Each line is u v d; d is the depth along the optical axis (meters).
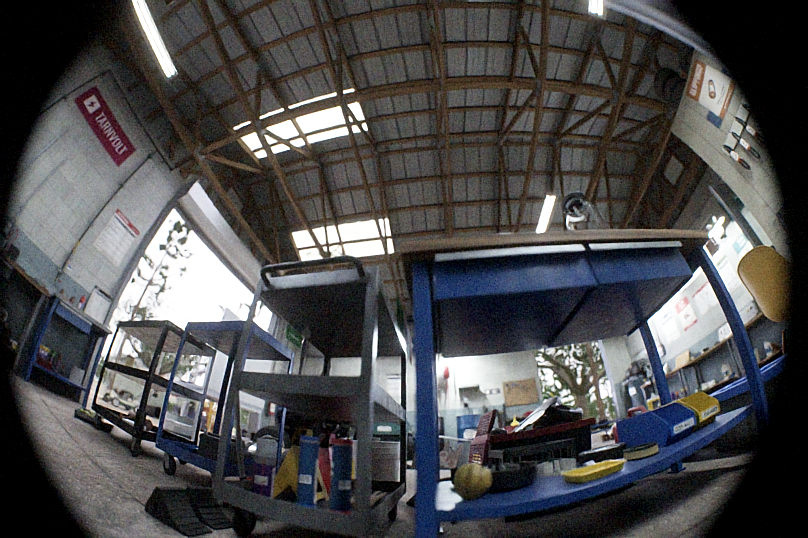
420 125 4.282
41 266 1.100
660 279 0.546
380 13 2.211
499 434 1.168
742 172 0.814
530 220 5.538
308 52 2.700
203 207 3.429
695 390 2.689
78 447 0.464
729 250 2.205
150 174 2.592
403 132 4.449
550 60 2.673
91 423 0.939
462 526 0.732
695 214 2.930
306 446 0.608
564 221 4.553
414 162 4.981
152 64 1.998
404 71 3.172
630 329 0.860
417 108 3.897
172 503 0.409
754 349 1.602
